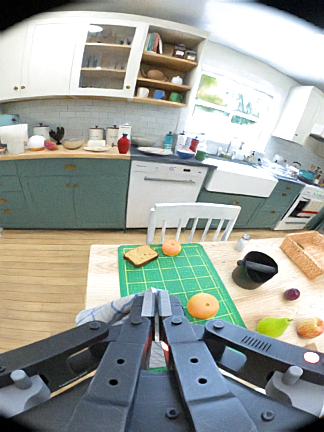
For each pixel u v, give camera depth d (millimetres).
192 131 1625
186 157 1215
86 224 1476
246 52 920
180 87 1032
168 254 537
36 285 1001
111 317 116
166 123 1473
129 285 433
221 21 529
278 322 305
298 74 996
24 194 1117
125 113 1327
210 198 1552
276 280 522
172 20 601
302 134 1438
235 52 951
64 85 818
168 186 1365
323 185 2072
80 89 875
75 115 1230
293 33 428
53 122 1219
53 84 791
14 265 1082
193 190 1440
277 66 1004
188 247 606
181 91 1171
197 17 527
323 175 2355
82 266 1247
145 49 771
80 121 1285
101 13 428
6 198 1091
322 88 1053
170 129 1527
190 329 63
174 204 622
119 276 453
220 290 461
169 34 694
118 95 976
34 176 1042
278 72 1107
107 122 1355
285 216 1958
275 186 1583
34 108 1063
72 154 988
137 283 444
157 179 1235
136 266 481
